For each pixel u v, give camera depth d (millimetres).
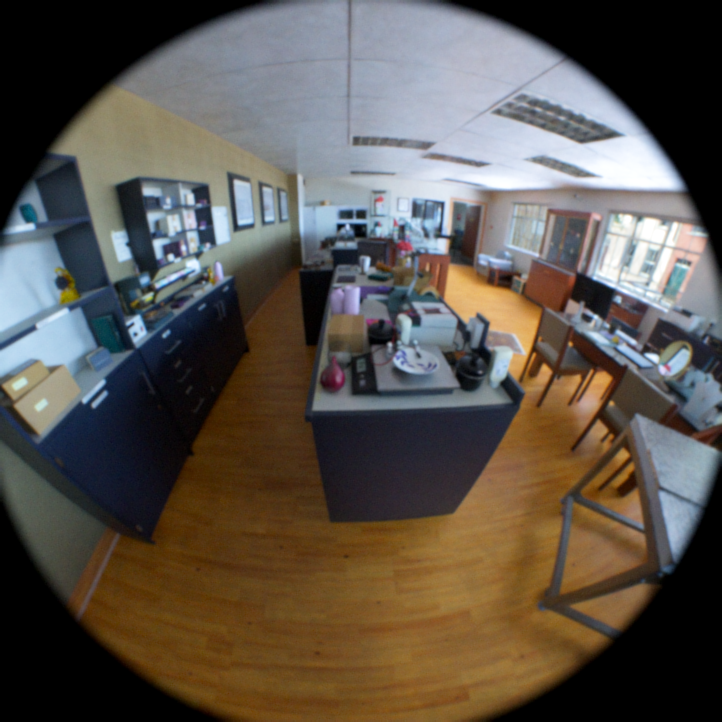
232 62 821
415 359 838
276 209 4425
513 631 690
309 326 2716
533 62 696
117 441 886
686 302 1665
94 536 826
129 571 832
